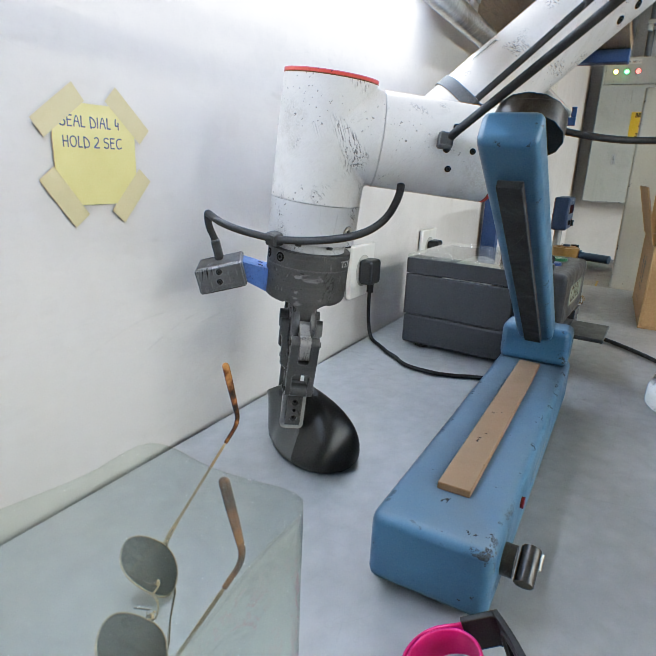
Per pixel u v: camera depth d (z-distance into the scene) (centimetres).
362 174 44.3
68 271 41.6
